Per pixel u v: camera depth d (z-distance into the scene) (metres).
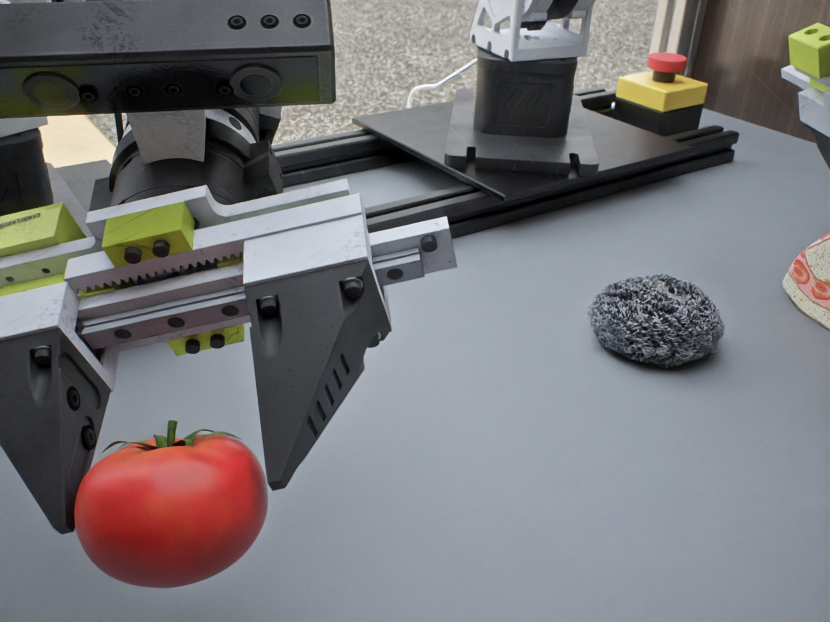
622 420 0.447
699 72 0.977
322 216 0.279
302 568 0.349
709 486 0.403
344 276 0.264
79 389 0.277
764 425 0.448
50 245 0.297
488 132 0.723
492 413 0.448
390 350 0.499
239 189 0.313
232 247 0.281
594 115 0.818
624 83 0.882
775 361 0.504
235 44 0.270
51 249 0.296
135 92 0.280
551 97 0.702
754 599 0.344
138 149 0.314
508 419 0.444
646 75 0.895
